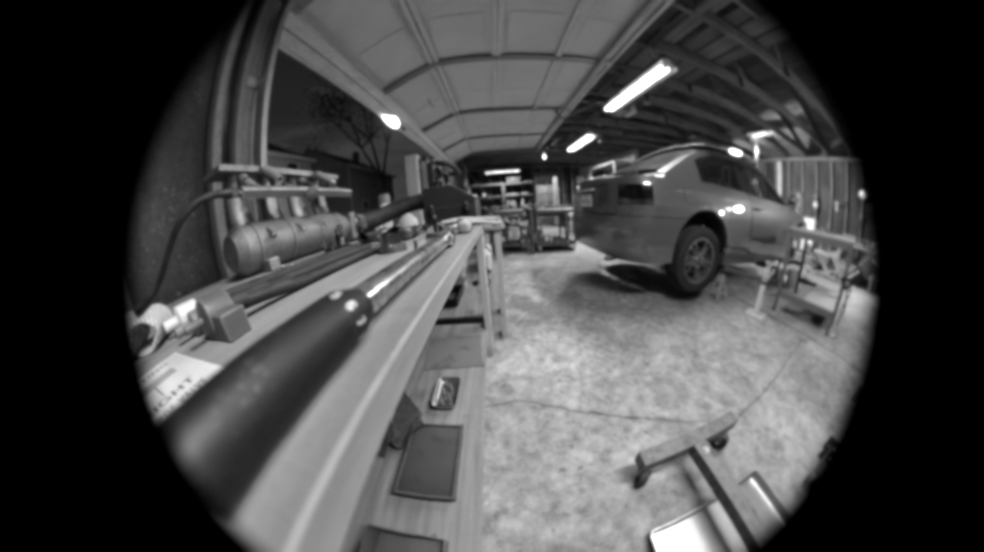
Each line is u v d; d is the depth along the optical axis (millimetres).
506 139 4031
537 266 3406
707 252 1654
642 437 706
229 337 79
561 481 603
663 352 1207
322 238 486
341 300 81
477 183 8405
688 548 224
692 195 1442
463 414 752
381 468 504
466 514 391
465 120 2889
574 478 606
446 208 873
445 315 1582
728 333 1200
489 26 1018
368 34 783
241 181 247
